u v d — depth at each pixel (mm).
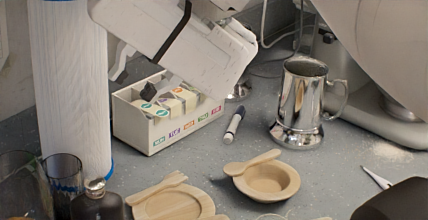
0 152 968
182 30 653
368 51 325
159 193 973
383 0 306
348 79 1257
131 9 617
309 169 1075
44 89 863
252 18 1489
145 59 1205
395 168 1091
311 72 1142
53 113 878
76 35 816
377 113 1194
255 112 1240
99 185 783
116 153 1082
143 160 1069
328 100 1236
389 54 302
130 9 617
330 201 997
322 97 1098
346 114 1206
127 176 1024
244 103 1270
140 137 1072
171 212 941
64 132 893
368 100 1239
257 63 1434
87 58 844
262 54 1490
